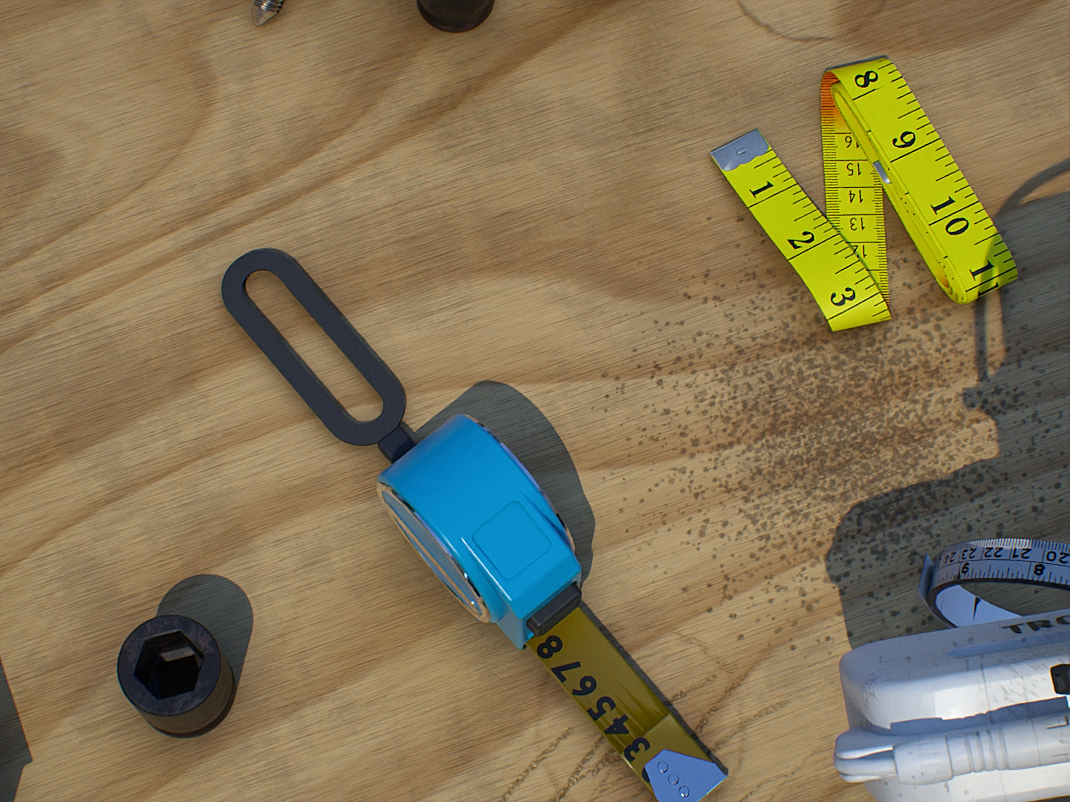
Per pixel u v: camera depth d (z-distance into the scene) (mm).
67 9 818
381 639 748
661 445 768
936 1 818
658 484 764
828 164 799
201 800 733
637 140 802
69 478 765
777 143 802
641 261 788
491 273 787
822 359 778
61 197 796
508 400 773
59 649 748
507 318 782
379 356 778
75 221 793
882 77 792
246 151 801
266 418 771
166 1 819
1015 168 799
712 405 773
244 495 764
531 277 787
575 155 800
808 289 785
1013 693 576
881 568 756
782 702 743
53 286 786
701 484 764
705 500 763
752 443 769
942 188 779
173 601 753
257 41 814
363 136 803
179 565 756
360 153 801
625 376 776
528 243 790
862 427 770
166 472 766
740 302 784
